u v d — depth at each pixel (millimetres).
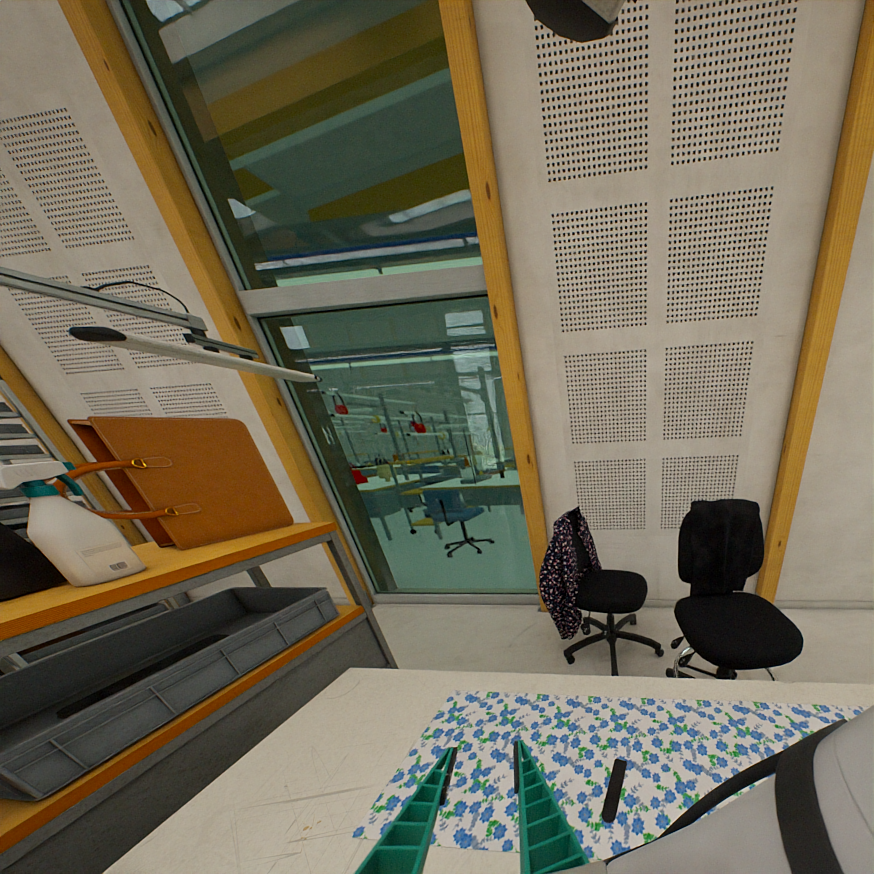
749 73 1239
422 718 659
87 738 579
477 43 1264
